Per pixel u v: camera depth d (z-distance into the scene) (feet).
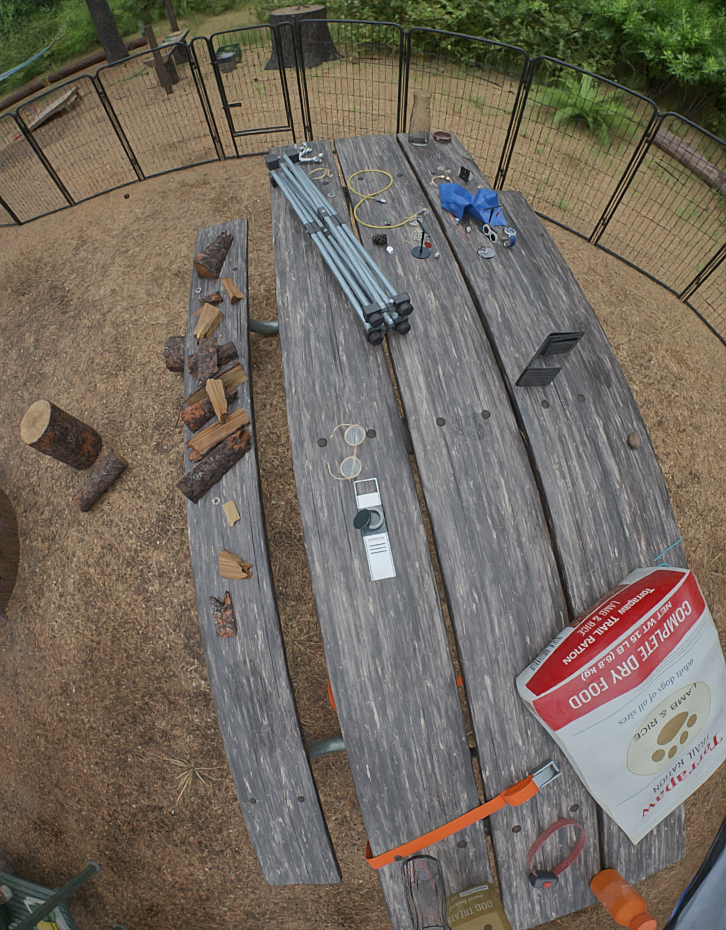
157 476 5.119
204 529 3.454
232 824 3.532
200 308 4.248
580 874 1.552
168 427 5.362
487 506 2.487
